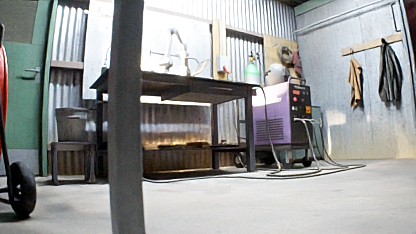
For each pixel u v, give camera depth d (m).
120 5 0.587
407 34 1.684
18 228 0.765
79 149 2.696
